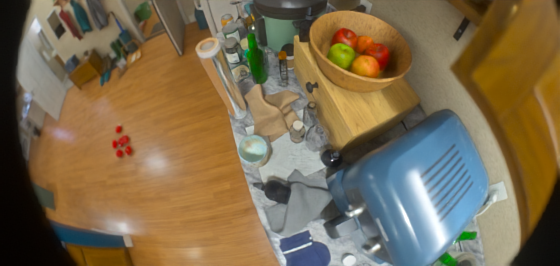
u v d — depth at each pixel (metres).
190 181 1.260
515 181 0.064
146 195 1.114
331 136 0.537
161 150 1.393
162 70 1.981
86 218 0.673
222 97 0.500
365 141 0.557
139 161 1.296
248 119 0.622
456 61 0.145
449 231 0.154
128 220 0.908
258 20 0.645
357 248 0.343
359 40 0.493
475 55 0.118
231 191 1.245
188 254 0.869
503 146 0.091
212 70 0.396
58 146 1.059
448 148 0.243
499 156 0.233
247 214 1.145
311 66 0.520
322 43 0.518
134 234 0.839
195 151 1.420
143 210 1.019
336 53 0.427
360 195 0.256
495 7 0.075
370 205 0.232
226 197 1.213
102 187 1.018
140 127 1.511
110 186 1.059
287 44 0.688
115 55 2.191
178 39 2.075
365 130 0.399
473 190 0.186
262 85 0.706
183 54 2.136
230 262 0.887
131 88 1.816
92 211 0.781
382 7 0.568
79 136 1.298
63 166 0.917
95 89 1.808
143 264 0.660
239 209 1.164
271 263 0.911
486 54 0.104
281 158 0.545
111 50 2.081
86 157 1.159
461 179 0.205
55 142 1.069
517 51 0.059
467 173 0.209
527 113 0.054
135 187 1.133
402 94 0.456
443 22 0.356
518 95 0.064
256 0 0.604
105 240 0.480
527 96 0.054
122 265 0.448
